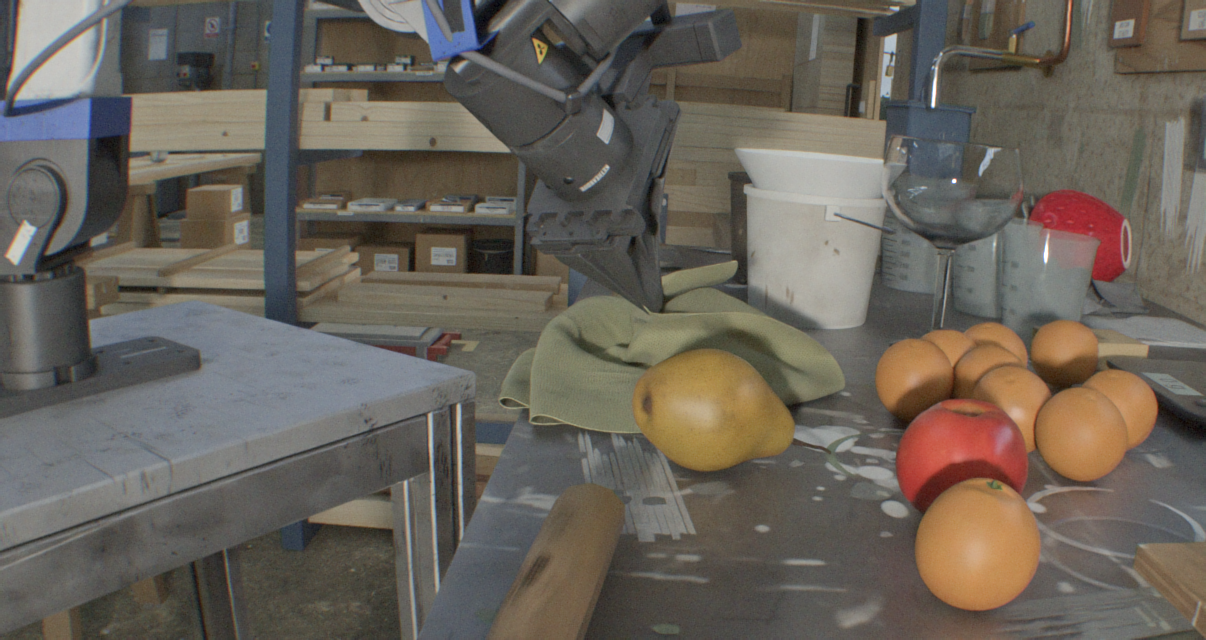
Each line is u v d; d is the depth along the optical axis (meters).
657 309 0.633
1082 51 1.461
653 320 0.633
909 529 0.456
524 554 0.396
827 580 0.399
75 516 0.354
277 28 1.908
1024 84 1.725
